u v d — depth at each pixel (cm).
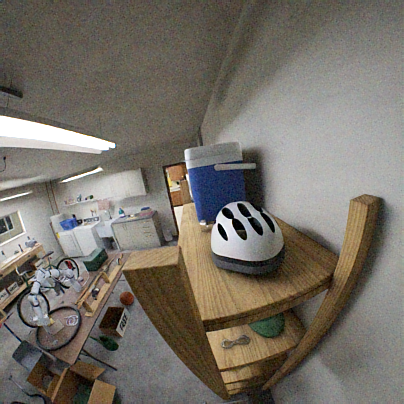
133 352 105.8
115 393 49.8
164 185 393.8
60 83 47.5
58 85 48.0
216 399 52.4
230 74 67.6
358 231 15.6
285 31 21.2
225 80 77.7
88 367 61.4
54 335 59.6
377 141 13.1
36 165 159.8
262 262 25.1
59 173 301.1
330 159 26.1
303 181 37.9
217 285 28.3
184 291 13.7
